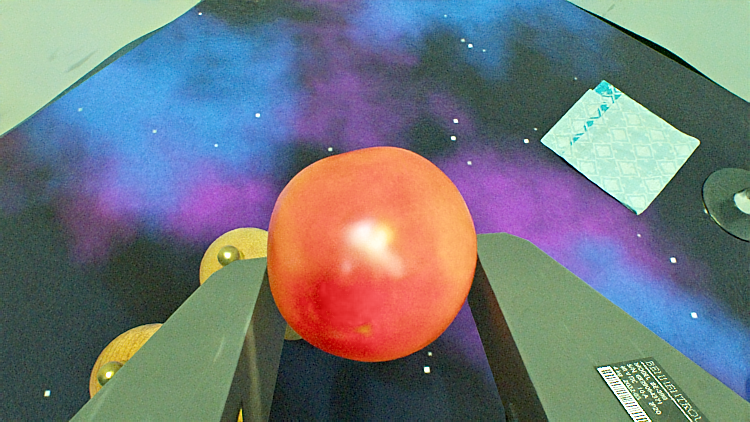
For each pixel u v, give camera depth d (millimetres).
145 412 75
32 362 320
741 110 415
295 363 320
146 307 336
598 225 366
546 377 73
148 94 421
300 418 305
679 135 400
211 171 386
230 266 112
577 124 405
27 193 376
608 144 393
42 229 363
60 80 414
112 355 174
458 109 414
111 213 369
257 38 451
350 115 411
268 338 105
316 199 88
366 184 87
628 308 337
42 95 408
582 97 418
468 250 94
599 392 70
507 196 377
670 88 425
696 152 395
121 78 429
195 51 443
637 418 65
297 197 92
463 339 327
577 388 71
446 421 304
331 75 431
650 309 337
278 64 437
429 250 85
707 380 70
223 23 459
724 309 337
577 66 437
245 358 87
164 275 347
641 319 334
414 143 399
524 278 96
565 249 357
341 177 91
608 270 349
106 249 356
